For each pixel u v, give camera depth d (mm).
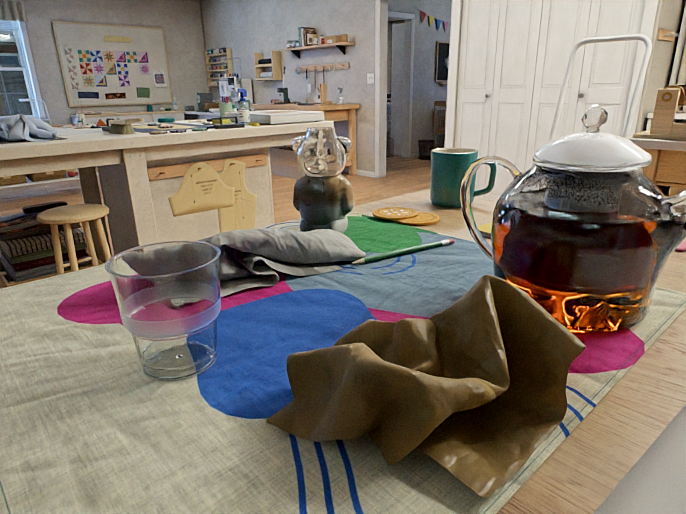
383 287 513
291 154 2894
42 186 5998
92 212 2045
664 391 334
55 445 292
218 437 296
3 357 391
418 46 7282
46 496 255
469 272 549
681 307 455
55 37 6945
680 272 541
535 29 3625
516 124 3916
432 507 244
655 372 356
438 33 7519
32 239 2242
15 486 262
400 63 7556
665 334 409
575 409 316
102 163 2047
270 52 7157
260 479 264
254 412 319
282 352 390
